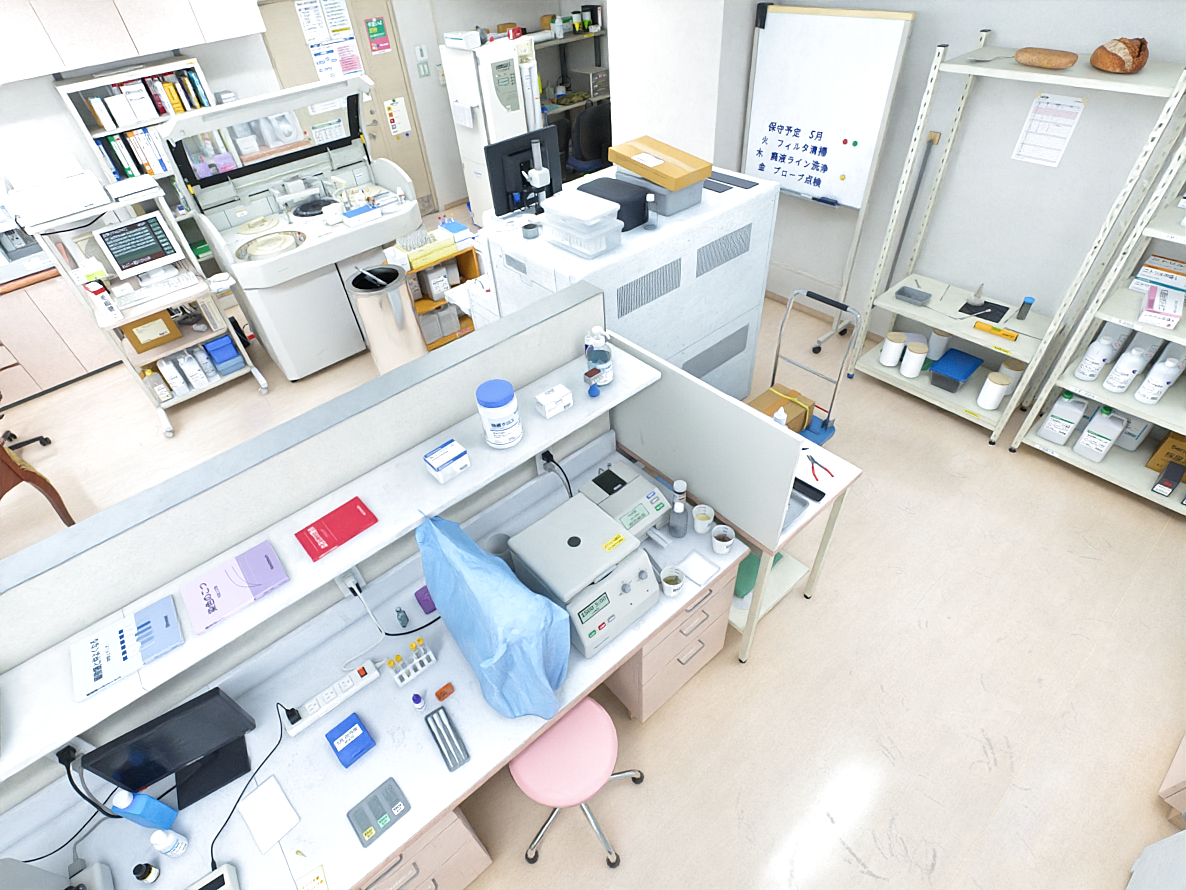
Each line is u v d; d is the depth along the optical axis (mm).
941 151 3114
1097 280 2796
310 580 1341
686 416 1865
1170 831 1865
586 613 1587
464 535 1582
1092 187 2698
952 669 2321
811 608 2573
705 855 1938
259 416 3933
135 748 1321
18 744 1105
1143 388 2609
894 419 3409
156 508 1289
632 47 3734
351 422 1489
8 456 2686
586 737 1739
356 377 4175
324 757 1520
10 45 3514
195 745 1418
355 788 1458
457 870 1738
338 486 1560
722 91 3445
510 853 1988
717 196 2651
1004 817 1939
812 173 3497
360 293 3501
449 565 1409
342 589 1720
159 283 3547
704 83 3464
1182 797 1808
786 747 2164
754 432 1653
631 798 2083
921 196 3303
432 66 5576
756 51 3387
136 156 4255
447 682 1647
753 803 2039
